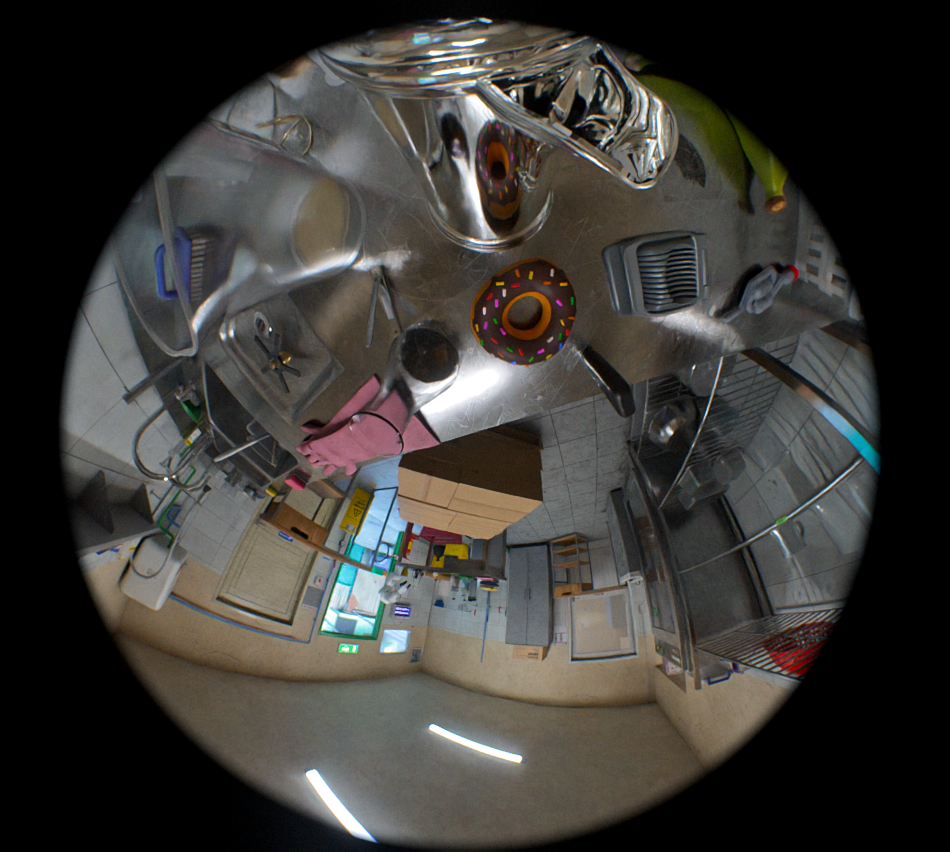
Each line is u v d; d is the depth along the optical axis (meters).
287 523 0.980
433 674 2.191
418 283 0.162
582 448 1.387
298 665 0.975
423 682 1.889
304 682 0.873
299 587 1.603
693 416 0.672
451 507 1.200
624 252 0.099
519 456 1.207
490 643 2.395
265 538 1.492
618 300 0.137
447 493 1.087
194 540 0.708
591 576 2.340
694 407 0.677
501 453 1.182
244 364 0.253
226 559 0.947
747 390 0.378
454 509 1.216
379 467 1.929
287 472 0.565
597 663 1.459
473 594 1.690
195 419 0.383
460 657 2.347
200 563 0.678
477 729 0.862
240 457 0.847
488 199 0.055
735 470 0.401
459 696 1.592
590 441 1.327
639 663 1.140
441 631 2.861
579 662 1.593
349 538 2.507
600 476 1.608
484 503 1.102
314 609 1.569
